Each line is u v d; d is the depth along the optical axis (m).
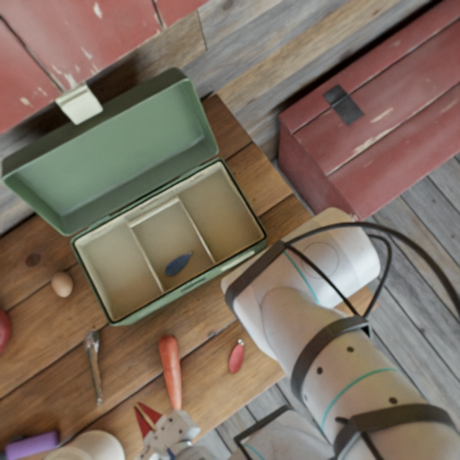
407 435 0.391
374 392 0.428
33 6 0.492
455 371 1.642
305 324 0.512
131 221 0.943
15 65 0.543
